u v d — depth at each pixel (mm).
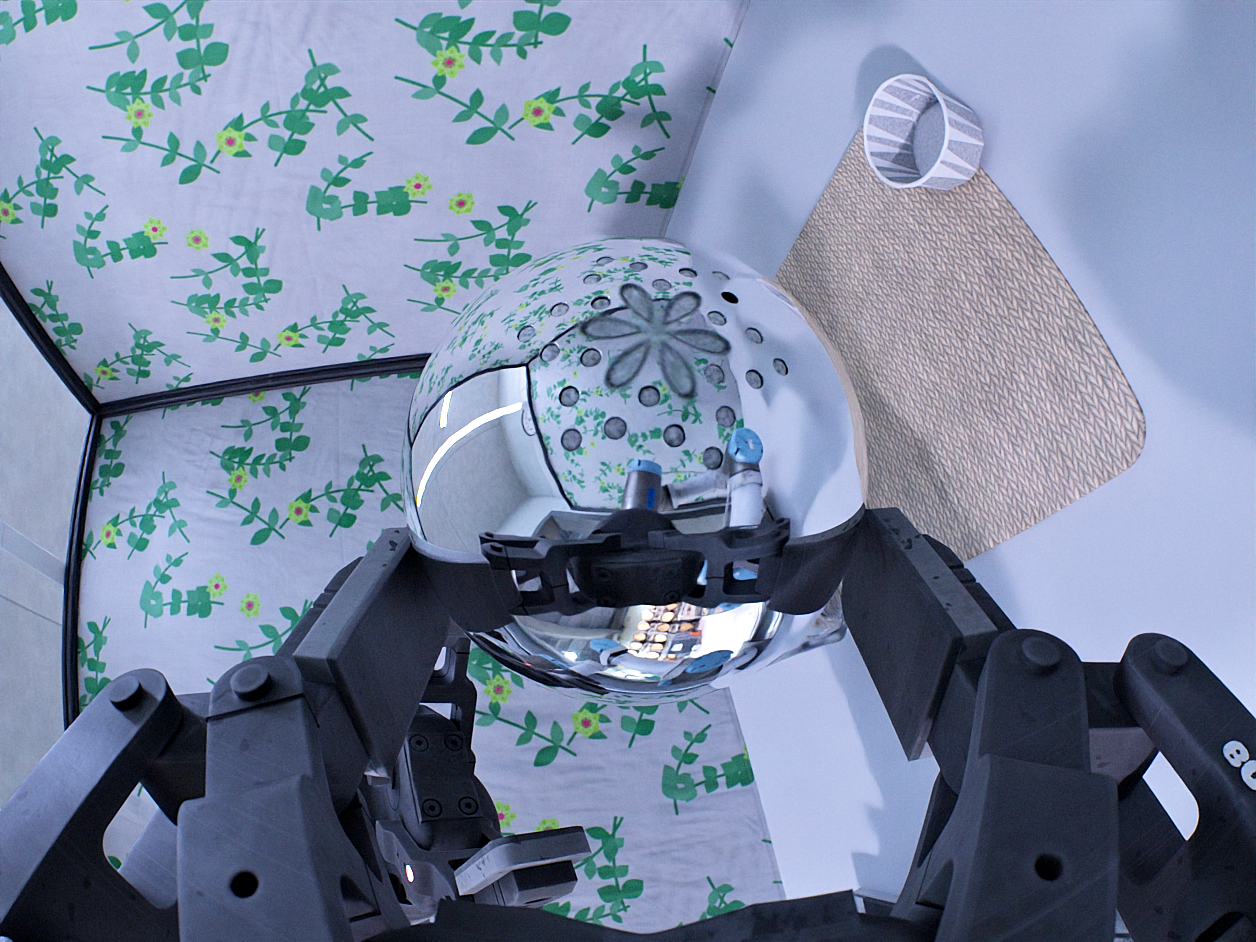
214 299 617
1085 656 246
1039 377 268
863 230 392
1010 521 300
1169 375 189
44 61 245
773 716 618
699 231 657
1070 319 241
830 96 392
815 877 530
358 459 768
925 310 349
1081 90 192
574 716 671
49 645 1513
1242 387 148
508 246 708
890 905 355
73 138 335
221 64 363
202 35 327
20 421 1502
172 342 647
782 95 451
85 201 405
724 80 536
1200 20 105
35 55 233
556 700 676
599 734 666
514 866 96
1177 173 156
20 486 1481
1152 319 193
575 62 494
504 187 622
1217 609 164
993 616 64
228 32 338
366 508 738
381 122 495
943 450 352
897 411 392
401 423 809
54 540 1702
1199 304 164
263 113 432
